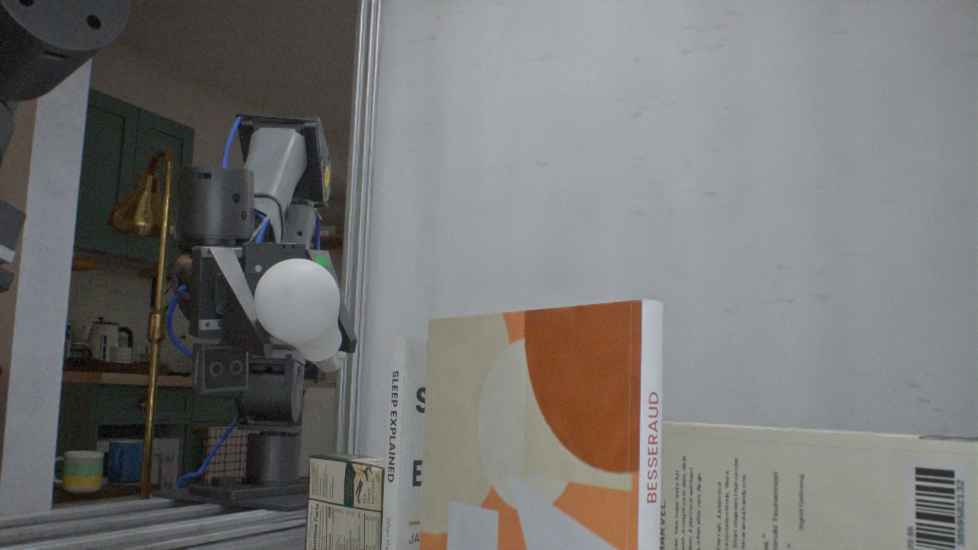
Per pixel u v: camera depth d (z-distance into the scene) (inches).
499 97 52.50
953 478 12.94
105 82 164.13
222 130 193.11
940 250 41.72
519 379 12.83
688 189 47.29
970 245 41.16
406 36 55.70
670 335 46.96
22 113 75.49
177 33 161.98
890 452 13.83
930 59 42.95
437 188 53.25
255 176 37.58
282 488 39.98
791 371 44.01
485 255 51.40
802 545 15.00
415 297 53.21
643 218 48.16
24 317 73.44
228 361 30.72
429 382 14.85
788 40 46.05
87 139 145.00
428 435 14.72
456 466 13.95
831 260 43.96
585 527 11.37
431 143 53.94
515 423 12.81
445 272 52.24
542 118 51.52
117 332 154.00
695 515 17.08
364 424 53.06
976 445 12.70
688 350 46.29
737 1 47.64
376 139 55.36
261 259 28.05
